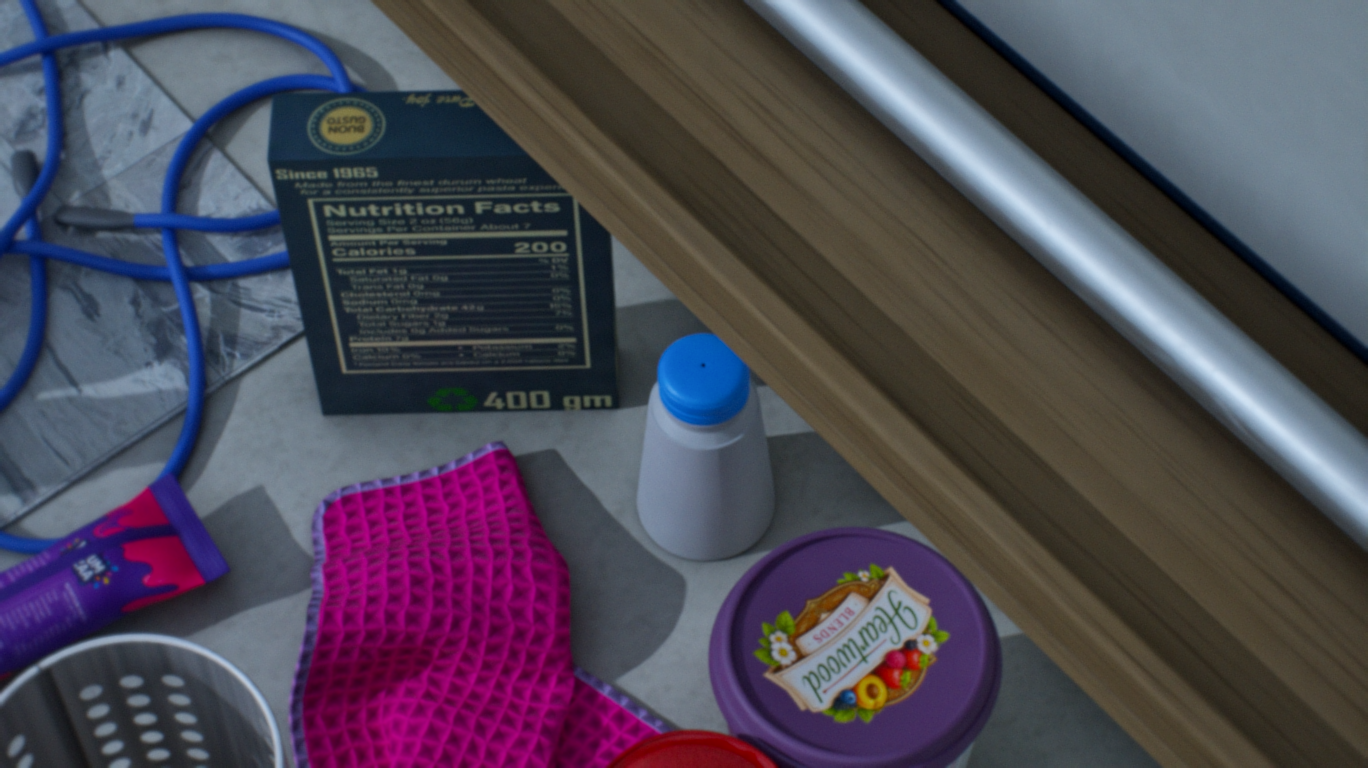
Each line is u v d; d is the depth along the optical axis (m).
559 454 1.326
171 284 1.380
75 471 1.322
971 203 1.003
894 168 1.012
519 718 1.234
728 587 1.286
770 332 0.950
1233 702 0.894
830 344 0.945
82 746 1.120
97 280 1.382
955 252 0.992
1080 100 1.019
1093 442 0.948
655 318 1.368
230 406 1.343
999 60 1.039
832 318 0.977
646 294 1.376
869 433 0.931
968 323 0.975
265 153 1.427
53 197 1.410
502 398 1.330
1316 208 0.940
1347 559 0.922
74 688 1.087
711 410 1.214
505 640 1.237
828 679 1.135
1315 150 0.922
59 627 1.248
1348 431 0.917
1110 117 1.009
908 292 0.982
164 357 1.356
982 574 0.923
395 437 1.333
